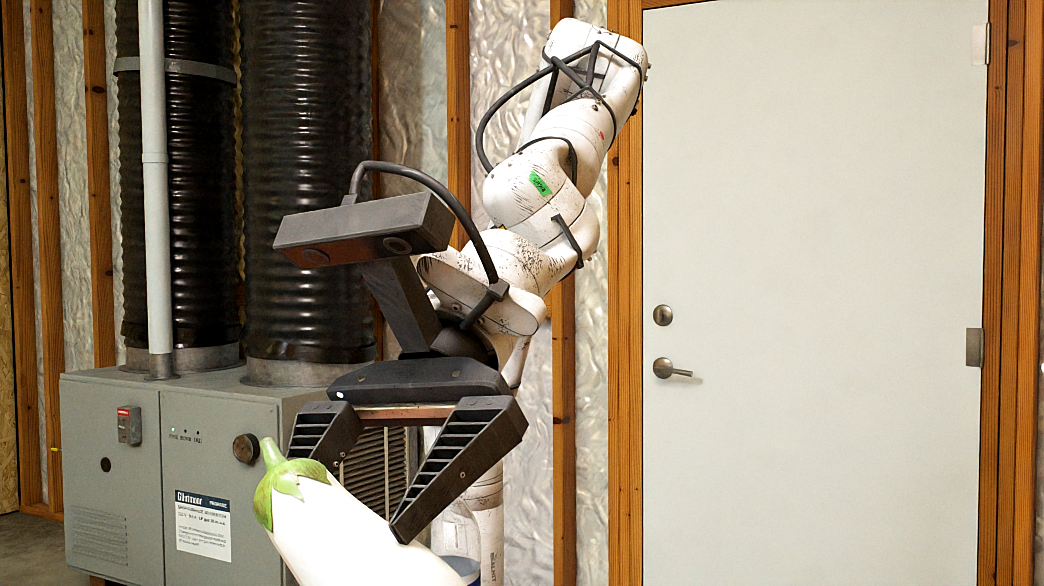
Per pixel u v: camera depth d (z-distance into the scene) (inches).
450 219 24.25
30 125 192.61
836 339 109.60
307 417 27.43
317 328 128.29
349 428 26.95
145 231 135.87
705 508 118.95
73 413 141.99
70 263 188.13
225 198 146.18
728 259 115.68
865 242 107.38
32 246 194.58
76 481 142.52
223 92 145.59
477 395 25.05
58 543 176.00
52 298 188.69
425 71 141.41
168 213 136.48
